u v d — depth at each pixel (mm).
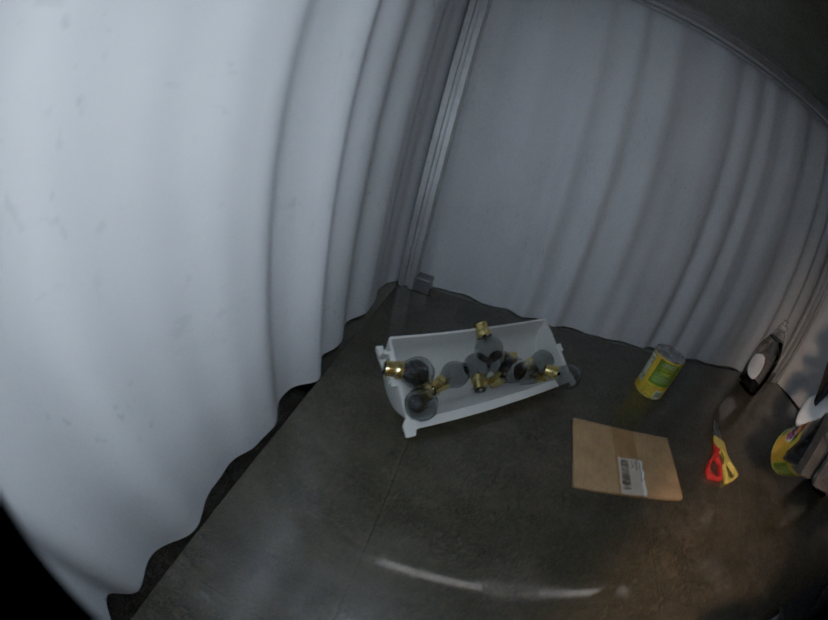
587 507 309
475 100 687
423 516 275
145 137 119
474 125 705
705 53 548
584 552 241
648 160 640
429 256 799
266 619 99
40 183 53
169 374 166
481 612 165
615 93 624
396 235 730
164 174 142
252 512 208
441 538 251
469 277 808
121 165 108
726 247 661
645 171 648
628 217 684
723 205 630
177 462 161
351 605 149
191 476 177
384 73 382
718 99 562
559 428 454
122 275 121
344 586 168
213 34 136
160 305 156
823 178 518
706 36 515
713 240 655
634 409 520
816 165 520
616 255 711
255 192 223
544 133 680
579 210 709
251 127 197
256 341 269
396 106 483
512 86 663
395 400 416
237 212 210
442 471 343
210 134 165
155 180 136
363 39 290
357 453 336
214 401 224
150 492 113
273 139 225
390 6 331
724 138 585
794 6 466
